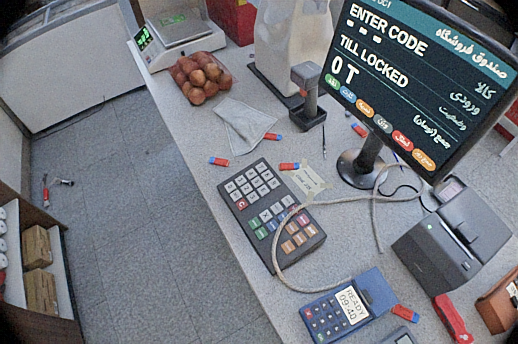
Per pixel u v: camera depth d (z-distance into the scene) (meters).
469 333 0.446
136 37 1.082
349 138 0.763
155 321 1.312
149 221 1.643
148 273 1.458
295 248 0.556
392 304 0.461
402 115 0.446
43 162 1.966
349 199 0.641
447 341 0.459
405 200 0.634
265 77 0.922
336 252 0.577
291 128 0.794
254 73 0.948
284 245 0.559
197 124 0.820
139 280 1.436
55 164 1.947
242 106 0.849
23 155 1.897
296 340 0.483
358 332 0.485
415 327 0.481
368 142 0.597
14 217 1.169
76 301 1.367
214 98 0.887
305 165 0.713
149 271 1.464
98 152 1.993
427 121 0.409
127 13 3.492
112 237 1.588
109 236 1.592
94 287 1.414
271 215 0.598
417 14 0.360
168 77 0.969
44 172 1.907
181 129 0.810
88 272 1.464
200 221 1.630
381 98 0.472
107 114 2.242
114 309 1.346
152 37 1.014
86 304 1.359
